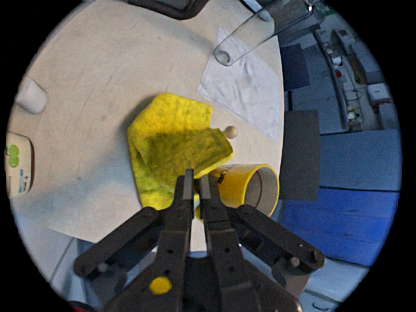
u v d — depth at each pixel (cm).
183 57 21.3
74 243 48.8
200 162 10.9
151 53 18.3
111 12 13.1
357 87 115.9
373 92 84.8
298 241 5.3
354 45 87.4
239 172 16.7
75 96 12.9
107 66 14.9
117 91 16.1
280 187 52.9
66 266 32.4
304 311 44.9
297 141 51.1
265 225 6.4
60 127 12.0
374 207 64.0
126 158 17.1
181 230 6.3
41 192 10.1
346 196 97.6
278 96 36.9
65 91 11.9
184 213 7.3
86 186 14.1
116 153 16.4
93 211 14.3
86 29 11.5
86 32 11.7
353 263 63.6
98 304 53.1
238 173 16.7
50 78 10.0
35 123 9.5
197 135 18.3
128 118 17.2
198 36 23.0
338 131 113.2
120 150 16.7
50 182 11.1
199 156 11.4
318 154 43.6
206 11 24.4
